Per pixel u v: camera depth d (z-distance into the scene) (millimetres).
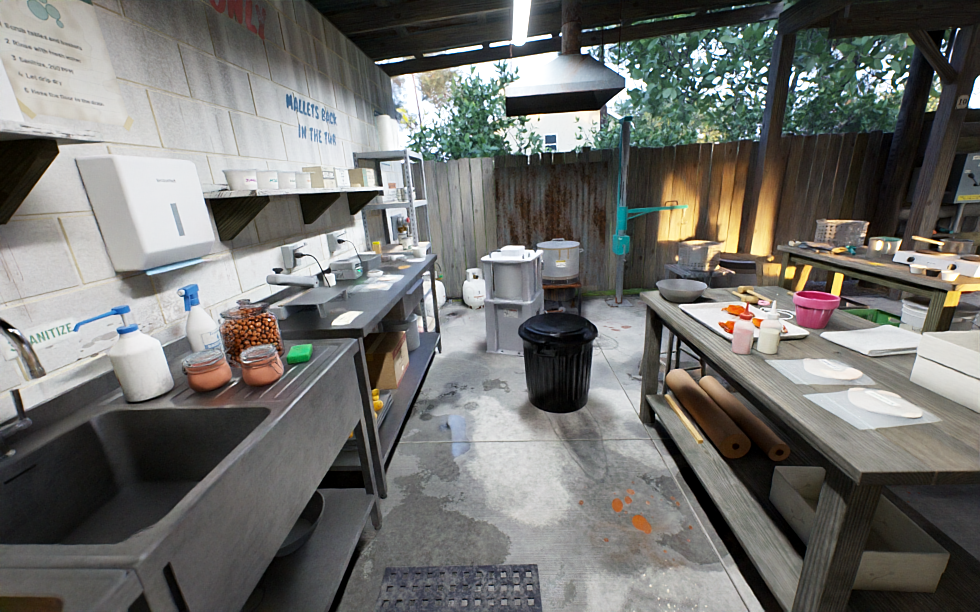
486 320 3264
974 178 3916
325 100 2614
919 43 3333
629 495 1756
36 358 775
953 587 1118
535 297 3190
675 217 4525
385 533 1639
